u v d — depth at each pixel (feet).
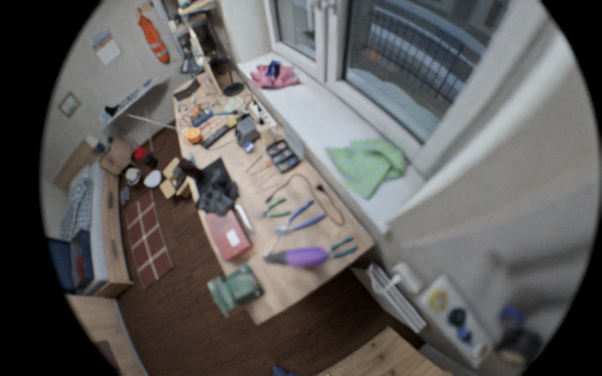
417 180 2.072
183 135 3.249
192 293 4.157
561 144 0.249
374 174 2.061
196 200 2.555
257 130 2.958
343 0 1.370
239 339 3.646
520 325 0.420
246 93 3.763
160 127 7.020
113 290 3.174
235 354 3.389
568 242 0.238
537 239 0.385
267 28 2.993
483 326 0.873
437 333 2.201
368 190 1.978
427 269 1.387
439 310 1.009
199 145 3.105
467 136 1.280
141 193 5.643
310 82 2.918
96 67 2.694
